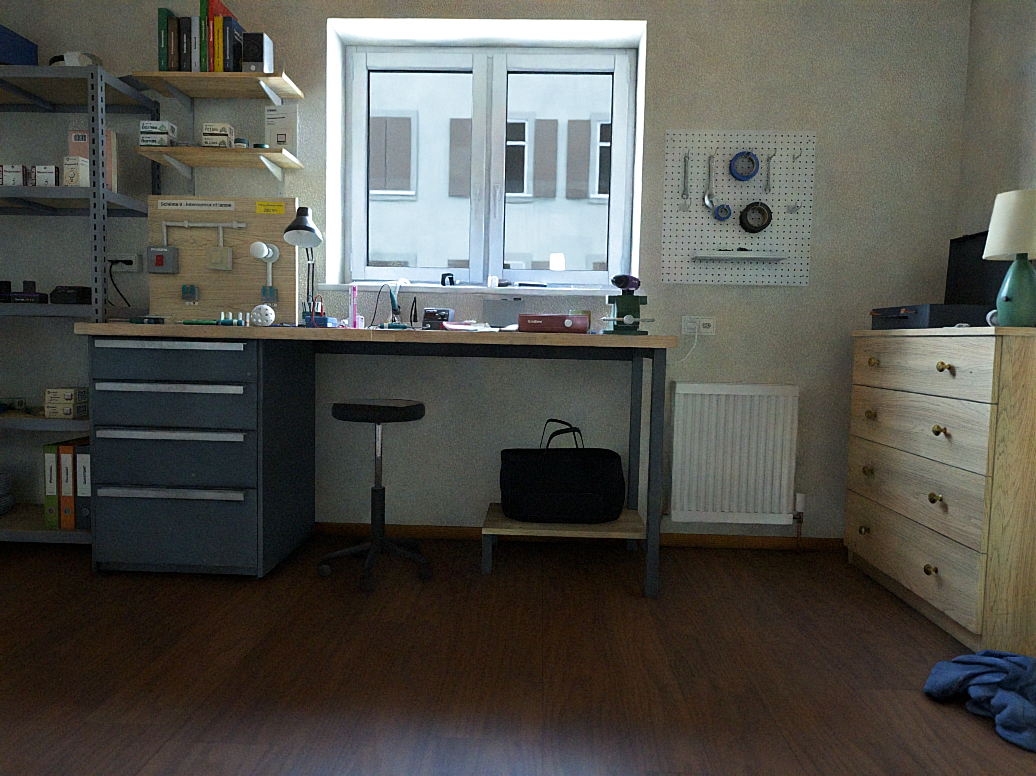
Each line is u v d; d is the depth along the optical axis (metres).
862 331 2.589
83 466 2.594
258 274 2.662
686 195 2.773
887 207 2.792
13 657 1.794
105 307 2.527
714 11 2.765
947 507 2.045
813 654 1.917
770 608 2.243
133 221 2.900
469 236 3.123
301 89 2.840
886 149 2.778
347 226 3.125
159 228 2.663
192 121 2.852
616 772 1.373
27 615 2.058
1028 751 1.476
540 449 2.777
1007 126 2.498
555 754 1.428
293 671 1.753
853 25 2.751
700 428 2.783
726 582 2.478
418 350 2.809
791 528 2.891
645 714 1.589
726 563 2.692
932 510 2.123
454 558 2.678
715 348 2.853
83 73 2.456
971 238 2.576
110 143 2.608
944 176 2.777
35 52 2.764
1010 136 2.480
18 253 2.925
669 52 2.781
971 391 1.945
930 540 2.129
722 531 2.902
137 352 2.326
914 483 2.228
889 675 1.804
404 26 2.874
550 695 1.664
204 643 1.900
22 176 2.507
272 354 2.405
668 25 2.775
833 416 2.855
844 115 2.774
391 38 2.993
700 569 2.614
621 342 2.233
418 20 2.817
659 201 2.821
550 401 2.890
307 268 2.888
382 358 2.902
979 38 2.673
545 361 2.880
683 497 2.801
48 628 1.972
